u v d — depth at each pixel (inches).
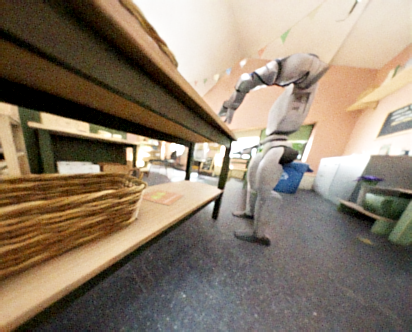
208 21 80.77
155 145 176.74
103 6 3.74
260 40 88.87
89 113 12.49
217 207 26.68
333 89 78.99
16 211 4.68
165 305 10.83
